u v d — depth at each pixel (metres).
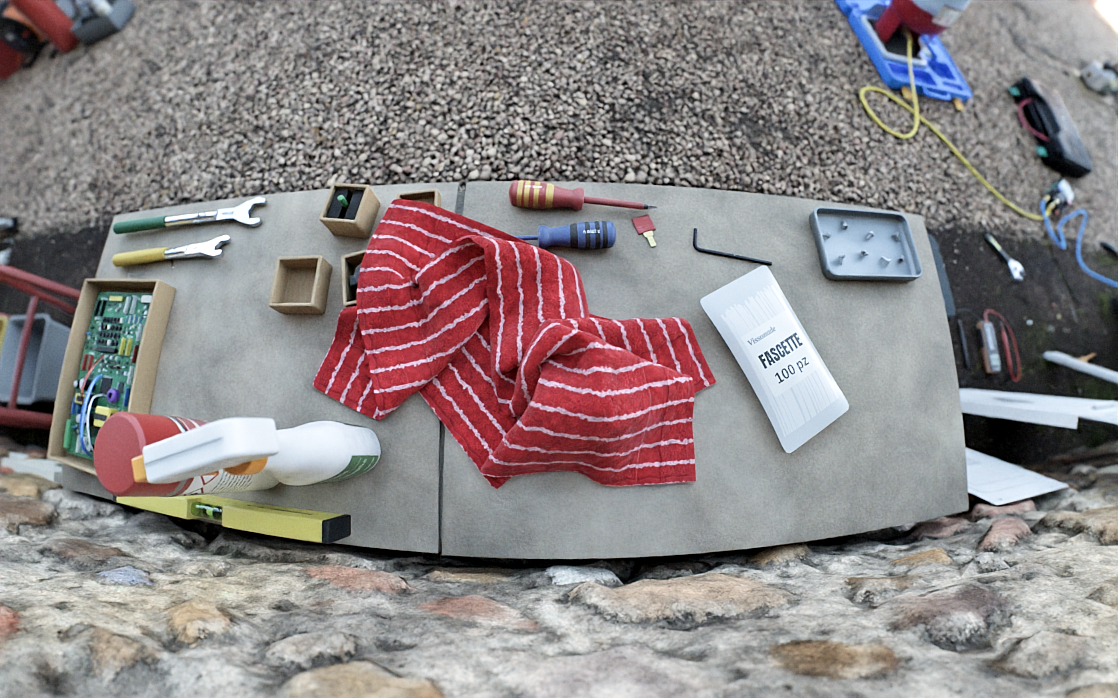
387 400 0.420
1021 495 0.470
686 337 0.458
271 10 1.269
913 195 1.134
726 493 0.427
